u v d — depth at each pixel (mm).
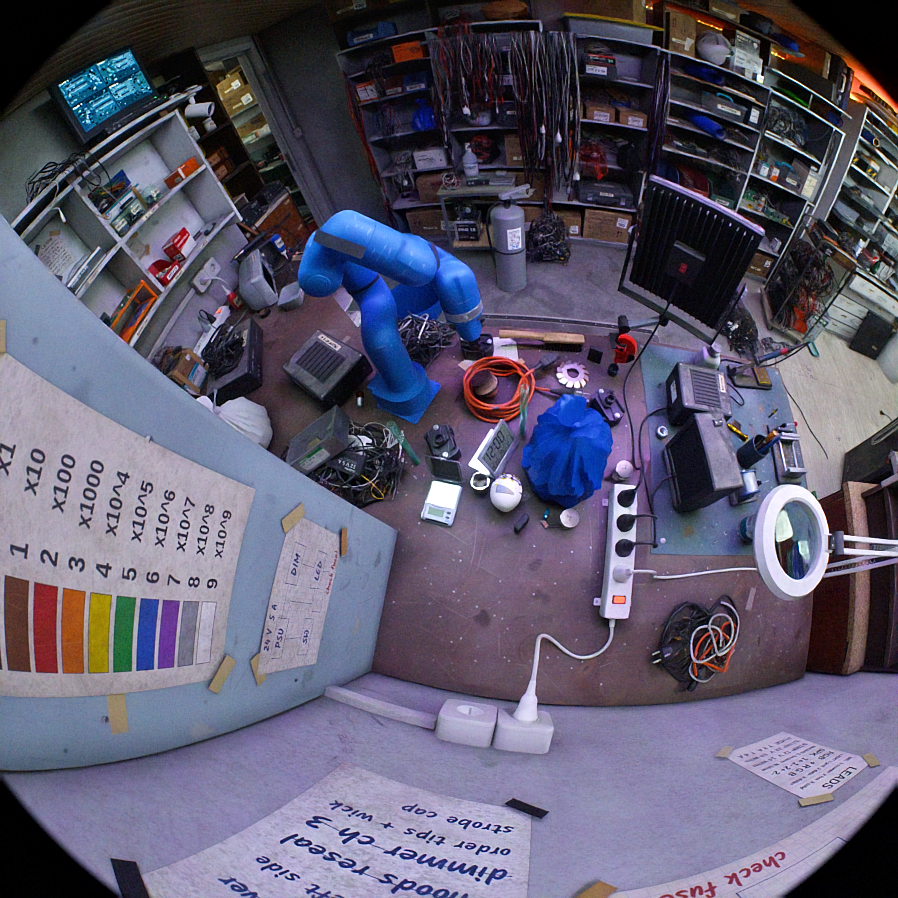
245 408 836
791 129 722
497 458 750
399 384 777
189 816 85
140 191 596
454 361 922
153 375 184
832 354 1561
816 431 1395
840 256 891
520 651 609
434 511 752
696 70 737
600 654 574
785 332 1631
